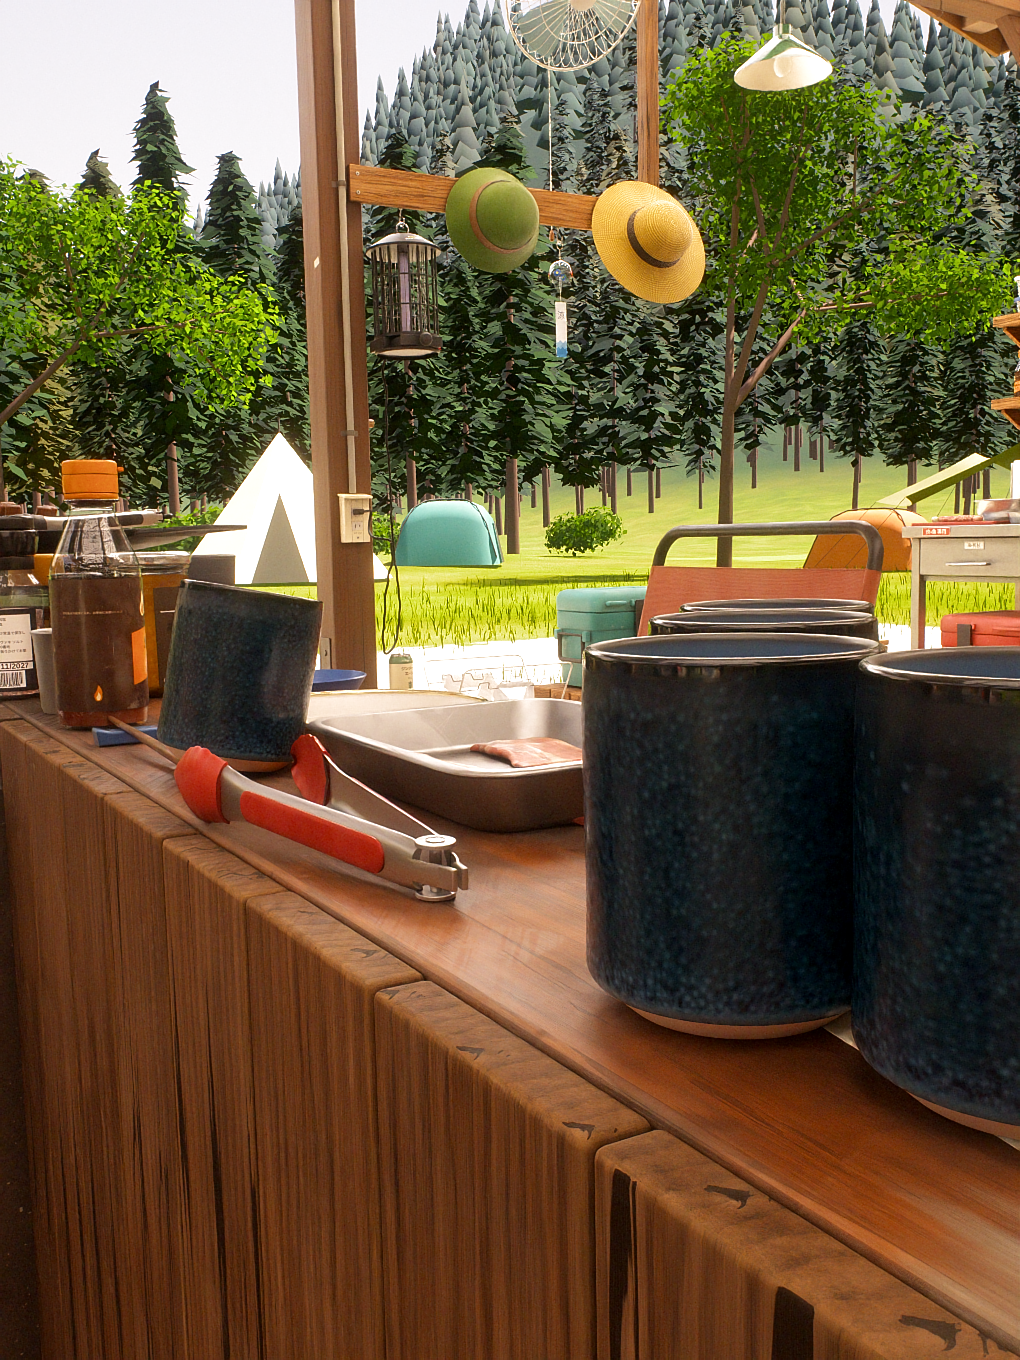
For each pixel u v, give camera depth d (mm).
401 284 3329
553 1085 301
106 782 695
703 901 307
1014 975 251
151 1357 660
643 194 3673
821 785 304
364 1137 381
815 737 302
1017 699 245
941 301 23446
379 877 484
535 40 3558
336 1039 395
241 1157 493
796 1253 228
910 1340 203
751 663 299
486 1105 310
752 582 2070
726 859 304
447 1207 334
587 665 331
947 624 4529
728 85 21114
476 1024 339
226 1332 531
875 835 274
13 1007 979
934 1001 262
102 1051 709
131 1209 675
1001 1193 245
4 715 978
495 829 551
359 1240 391
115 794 660
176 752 686
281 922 435
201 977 523
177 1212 588
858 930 286
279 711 683
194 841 556
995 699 247
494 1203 311
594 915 335
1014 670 313
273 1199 462
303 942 415
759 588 2054
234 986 484
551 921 424
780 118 22994
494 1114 307
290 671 684
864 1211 240
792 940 307
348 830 481
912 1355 199
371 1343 389
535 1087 300
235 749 672
